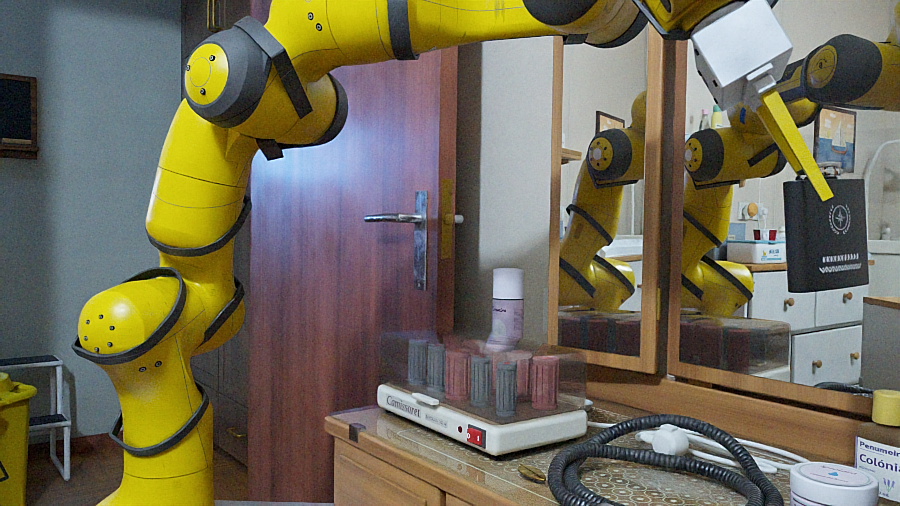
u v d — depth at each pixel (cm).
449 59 127.5
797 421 90.7
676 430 84.4
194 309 92.6
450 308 129.9
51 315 305.3
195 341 93.0
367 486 94.6
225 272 95.7
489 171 141.2
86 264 312.6
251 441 198.9
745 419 96.2
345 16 77.1
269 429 188.7
